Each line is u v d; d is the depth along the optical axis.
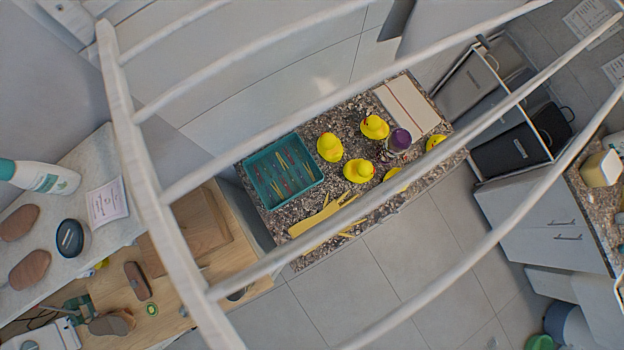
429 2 0.227
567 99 1.017
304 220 0.799
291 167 0.853
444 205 1.676
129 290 0.766
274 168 0.842
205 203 0.742
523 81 1.198
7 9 0.141
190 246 0.713
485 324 1.475
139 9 0.244
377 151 0.842
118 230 0.323
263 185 0.840
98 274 0.775
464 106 1.438
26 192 0.335
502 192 1.291
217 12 0.323
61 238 0.295
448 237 1.627
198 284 0.152
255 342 1.480
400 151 0.688
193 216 0.733
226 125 0.644
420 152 0.867
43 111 0.258
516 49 1.166
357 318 1.518
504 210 1.337
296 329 1.503
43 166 0.264
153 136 0.491
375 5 0.500
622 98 0.736
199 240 0.717
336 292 1.559
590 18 0.709
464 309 1.509
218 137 0.675
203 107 0.517
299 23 0.195
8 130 0.235
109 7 0.209
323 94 0.809
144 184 0.160
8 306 0.285
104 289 0.763
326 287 1.567
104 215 0.319
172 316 0.751
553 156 1.067
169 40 0.316
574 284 0.953
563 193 0.872
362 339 0.143
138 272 0.754
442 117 0.897
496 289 1.531
